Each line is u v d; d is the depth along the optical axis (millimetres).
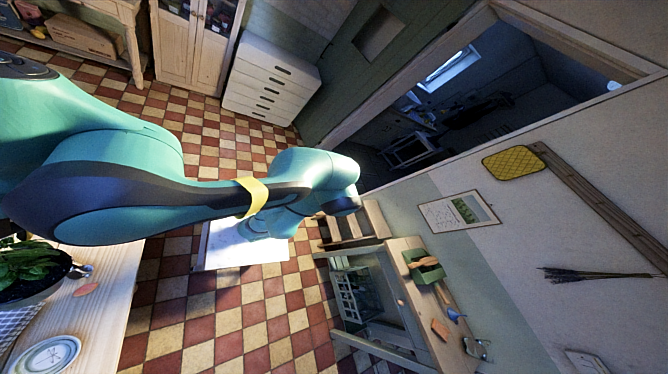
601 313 728
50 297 473
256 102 2148
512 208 955
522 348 879
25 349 419
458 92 3169
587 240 770
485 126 3888
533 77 3105
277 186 231
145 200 139
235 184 202
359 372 1384
